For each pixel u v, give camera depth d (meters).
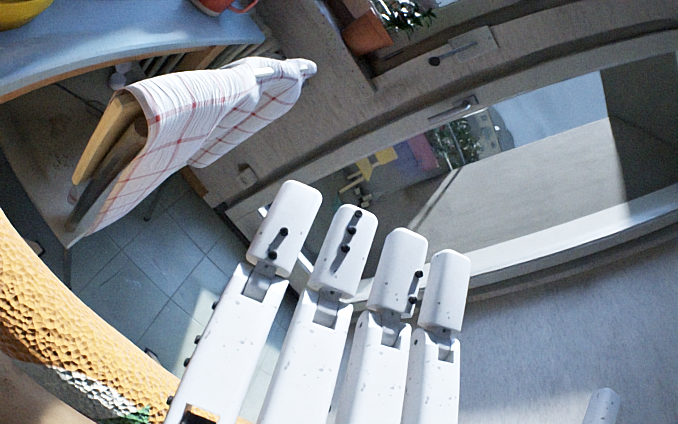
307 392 0.055
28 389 0.136
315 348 0.062
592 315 0.722
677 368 0.370
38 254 0.458
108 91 0.401
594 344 0.644
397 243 0.086
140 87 0.135
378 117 0.789
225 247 1.112
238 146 0.881
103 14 0.171
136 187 0.226
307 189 0.082
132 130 0.152
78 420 0.172
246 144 0.870
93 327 0.071
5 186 0.384
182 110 0.174
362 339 0.072
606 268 0.804
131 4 0.205
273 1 0.551
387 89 0.668
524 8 0.507
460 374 0.881
